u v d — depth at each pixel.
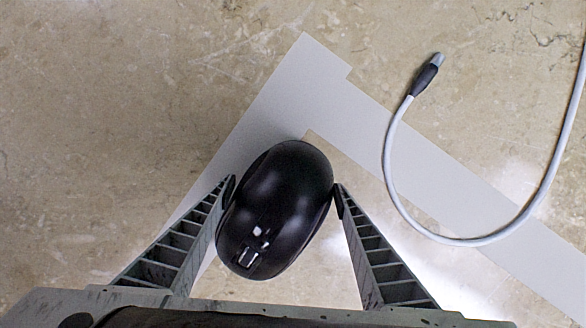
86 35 0.208
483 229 0.215
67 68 0.209
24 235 0.215
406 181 0.213
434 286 0.217
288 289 0.217
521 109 0.211
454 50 0.209
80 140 0.212
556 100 0.210
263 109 0.210
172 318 0.052
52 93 0.210
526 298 0.218
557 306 0.218
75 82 0.210
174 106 0.210
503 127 0.211
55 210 0.214
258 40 0.208
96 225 0.215
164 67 0.209
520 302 0.218
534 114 0.211
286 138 0.211
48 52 0.208
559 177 0.213
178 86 0.210
